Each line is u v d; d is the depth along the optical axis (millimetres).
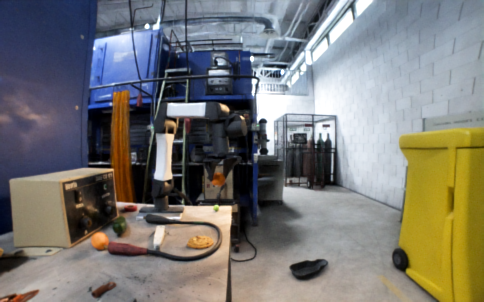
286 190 5374
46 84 733
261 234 2690
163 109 805
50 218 468
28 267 398
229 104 3299
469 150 985
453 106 2091
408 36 2653
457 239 1032
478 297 1012
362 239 2231
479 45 1919
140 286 372
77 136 958
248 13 5637
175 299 345
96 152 3430
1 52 603
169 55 3165
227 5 5976
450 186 1069
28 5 683
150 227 727
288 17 6836
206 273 455
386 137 3513
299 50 8295
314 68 7260
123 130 3368
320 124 7093
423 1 2440
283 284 1562
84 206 567
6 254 446
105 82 2809
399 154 3120
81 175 568
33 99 682
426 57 2394
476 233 997
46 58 730
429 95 2385
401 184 3040
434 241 1177
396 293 1232
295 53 9617
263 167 3941
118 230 589
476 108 1904
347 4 4237
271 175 3952
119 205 971
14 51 632
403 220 1548
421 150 1341
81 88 962
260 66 10355
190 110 782
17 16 650
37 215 467
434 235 1178
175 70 2849
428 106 2413
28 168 663
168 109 810
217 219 850
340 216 3176
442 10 2231
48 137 753
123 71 2808
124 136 3444
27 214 466
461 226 1015
